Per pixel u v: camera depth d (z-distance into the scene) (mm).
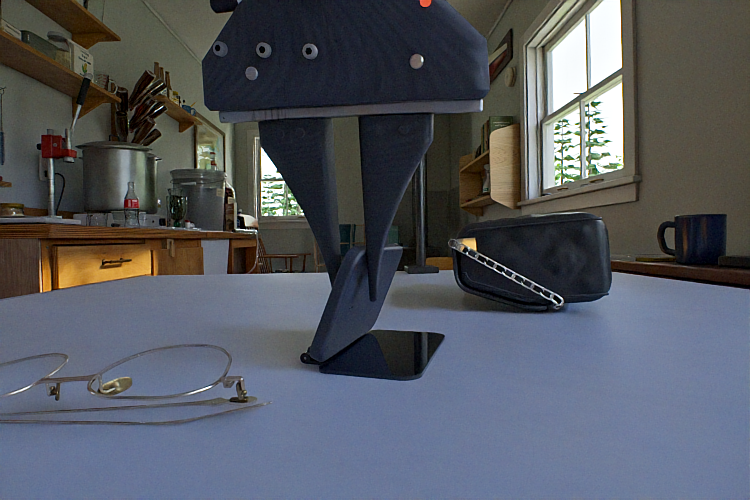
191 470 122
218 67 185
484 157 2812
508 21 2756
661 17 1347
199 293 539
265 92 183
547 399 172
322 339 209
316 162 197
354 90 175
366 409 165
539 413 158
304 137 193
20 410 166
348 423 153
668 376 195
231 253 2588
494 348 252
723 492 106
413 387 189
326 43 171
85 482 115
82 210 2023
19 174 1638
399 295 493
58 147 1632
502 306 403
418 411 162
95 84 1839
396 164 189
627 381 190
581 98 1996
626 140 1528
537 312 368
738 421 146
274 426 151
